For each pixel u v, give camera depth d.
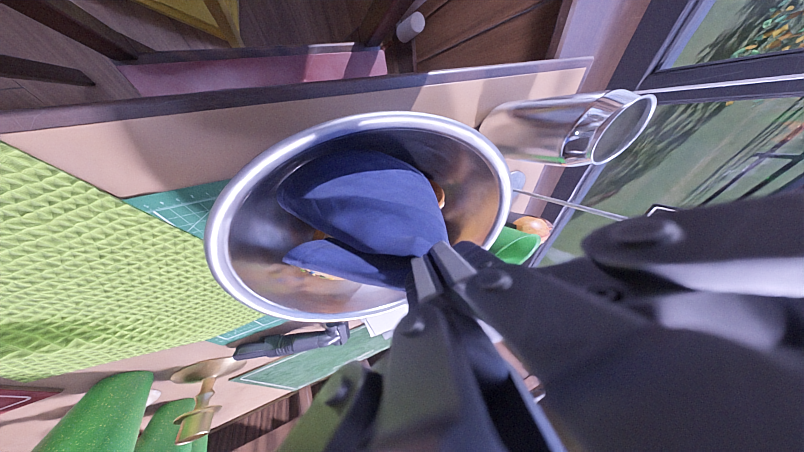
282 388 0.469
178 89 0.277
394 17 0.268
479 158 0.139
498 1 0.379
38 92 0.466
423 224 0.090
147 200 0.142
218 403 0.401
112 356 0.220
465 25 0.452
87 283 0.160
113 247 0.151
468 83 0.178
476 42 0.449
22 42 0.421
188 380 0.292
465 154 0.141
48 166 0.114
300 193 0.120
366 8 0.581
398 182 0.112
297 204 0.124
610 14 0.318
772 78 0.183
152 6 0.388
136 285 0.176
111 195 0.133
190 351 0.267
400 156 0.172
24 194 0.117
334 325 0.299
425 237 0.083
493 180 0.160
